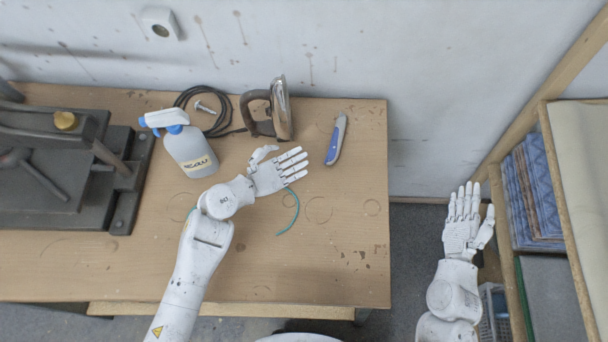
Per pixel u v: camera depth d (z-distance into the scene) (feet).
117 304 5.292
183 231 2.901
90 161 3.202
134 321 5.836
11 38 3.631
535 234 3.966
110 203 3.388
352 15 3.134
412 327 5.746
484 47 3.398
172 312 2.666
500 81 3.777
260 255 3.340
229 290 3.230
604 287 2.970
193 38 3.446
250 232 3.420
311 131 3.817
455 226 2.890
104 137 3.341
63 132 2.747
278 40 3.404
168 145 3.136
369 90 3.949
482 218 5.901
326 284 3.238
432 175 5.622
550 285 4.089
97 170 3.176
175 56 3.660
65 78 4.063
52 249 3.390
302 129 3.827
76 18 3.358
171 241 3.399
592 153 3.451
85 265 3.332
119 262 3.336
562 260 4.194
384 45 3.402
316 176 3.626
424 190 6.106
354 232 3.410
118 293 3.239
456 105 4.125
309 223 3.446
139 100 3.968
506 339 5.242
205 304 5.267
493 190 4.725
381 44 3.393
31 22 3.444
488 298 4.976
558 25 3.193
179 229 3.440
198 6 3.144
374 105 3.927
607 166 3.426
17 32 3.560
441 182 5.820
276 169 3.301
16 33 3.572
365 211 3.485
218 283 3.254
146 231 3.437
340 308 5.221
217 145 3.764
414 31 3.257
